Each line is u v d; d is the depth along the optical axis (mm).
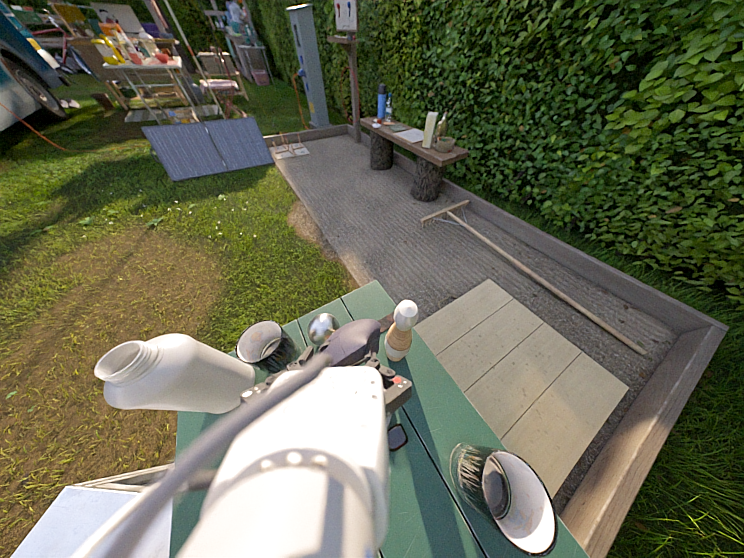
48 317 1097
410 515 293
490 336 996
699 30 890
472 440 344
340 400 137
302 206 1812
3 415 830
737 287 1207
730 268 1059
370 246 1464
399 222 1657
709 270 1109
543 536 215
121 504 432
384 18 2068
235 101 4381
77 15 3214
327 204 1831
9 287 1219
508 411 800
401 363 422
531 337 995
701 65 904
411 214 1733
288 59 4768
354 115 2635
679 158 1068
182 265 1337
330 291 1205
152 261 1358
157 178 2099
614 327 1064
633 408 823
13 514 668
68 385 892
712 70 903
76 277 1268
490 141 1789
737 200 946
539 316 1100
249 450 105
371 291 542
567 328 1057
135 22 3448
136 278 1265
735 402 867
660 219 1143
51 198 1806
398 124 1942
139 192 1872
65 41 4590
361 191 1989
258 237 1527
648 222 1190
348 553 66
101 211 1704
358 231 1578
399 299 1165
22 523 656
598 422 785
